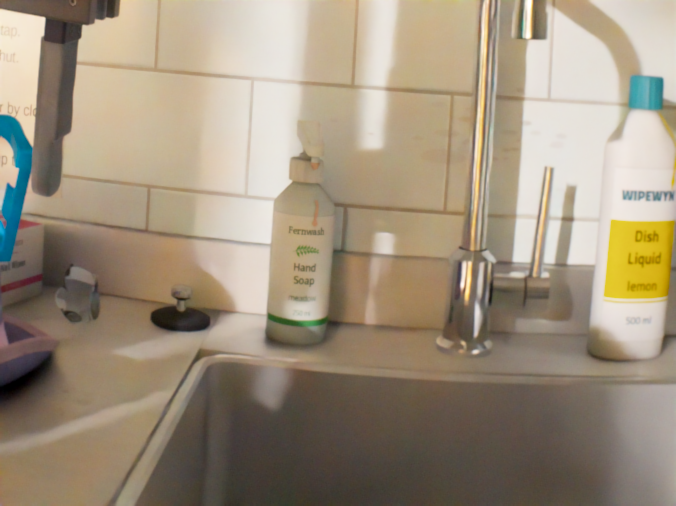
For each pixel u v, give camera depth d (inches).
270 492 28.84
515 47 33.98
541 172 33.57
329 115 34.87
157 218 35.61
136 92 36.00
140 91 35.97
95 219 35.97
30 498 17.96
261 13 35.45
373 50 34.76
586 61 33.54
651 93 29.99
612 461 27.20
